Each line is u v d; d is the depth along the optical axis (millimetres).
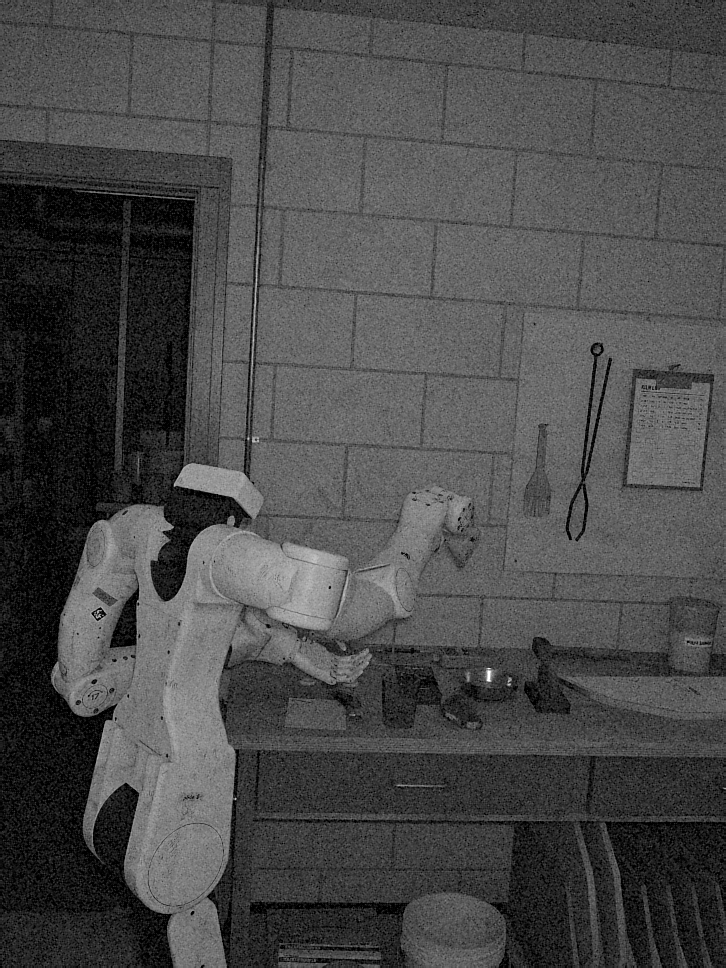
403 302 2480
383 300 2474
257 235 2401
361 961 2376
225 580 1284
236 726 1913
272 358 2462
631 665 2519
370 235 2451
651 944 2153
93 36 2325
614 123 2481
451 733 1948
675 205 2524
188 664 1385
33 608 5372
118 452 4871
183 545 1405
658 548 2615
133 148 2366
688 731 2041
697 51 2480
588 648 2557
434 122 2434
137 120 2359
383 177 2437
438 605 2586
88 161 2343
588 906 2072
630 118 2484
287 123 2400
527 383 2523
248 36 2362
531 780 1957
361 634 1381
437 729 1966
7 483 5228
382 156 2431
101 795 1442
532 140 2465
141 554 1461
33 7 2302
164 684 1373
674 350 2554
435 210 2461
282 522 2516
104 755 1479
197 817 1376
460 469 2548
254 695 2104
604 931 2151
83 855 3013
